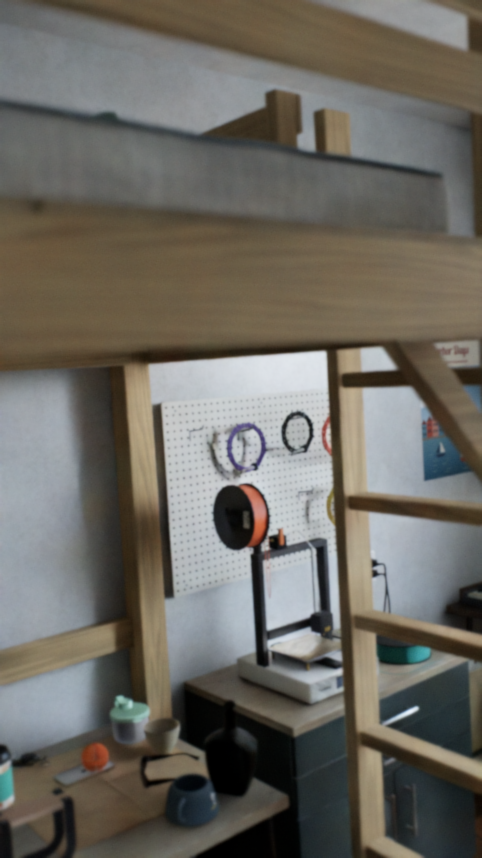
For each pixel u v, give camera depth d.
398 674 2.672
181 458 2.690
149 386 2.525
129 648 2.591
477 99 1.342
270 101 1.931
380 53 1.194
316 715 2.398
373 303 1.166
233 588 2.866
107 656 2.556
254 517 2.463
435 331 1.254
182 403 2.689
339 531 2.031
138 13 0.938
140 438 2.508
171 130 1.111
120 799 2.061
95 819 1.975
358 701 2.054
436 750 1.931
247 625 2.909
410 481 3.454
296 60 1.092
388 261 1.184
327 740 2.408
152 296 0.934
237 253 1.010
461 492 3.676
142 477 2.515
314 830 2.380
